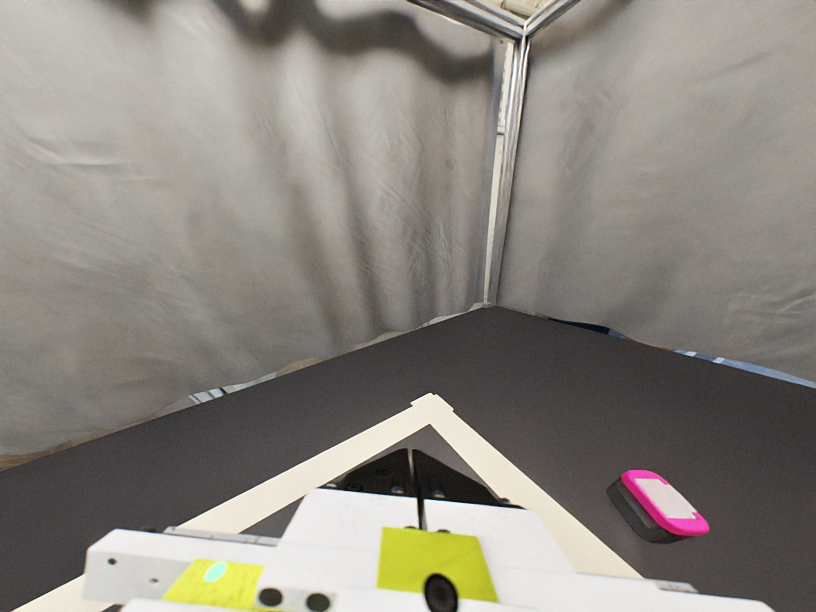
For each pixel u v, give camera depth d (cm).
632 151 33.0
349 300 45.7
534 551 6.6
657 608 5.4
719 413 26.1
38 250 24.4
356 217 38.7
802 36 21.6
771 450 21.8
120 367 32.2
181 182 26.8
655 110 30.0
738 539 16.4
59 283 26.2
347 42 28.3
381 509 7.6
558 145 40.5
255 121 26.9
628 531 17.4
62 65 19.7
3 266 23.4
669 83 28.3
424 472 10.8
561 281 49.0
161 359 35.1
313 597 5.3
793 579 14.5
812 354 28.4
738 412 26.0
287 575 5.5
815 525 16.7
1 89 19.3
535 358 39.8
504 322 54.9
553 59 35.9
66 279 26.4
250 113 26.3
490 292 64.0
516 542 6.8
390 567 5.2
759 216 26.9
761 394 28.0
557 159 41.6
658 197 33.9
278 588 5.3
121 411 33.2
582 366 36.5
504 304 64.6
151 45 21.9
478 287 67.1
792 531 16.5
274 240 33.3
